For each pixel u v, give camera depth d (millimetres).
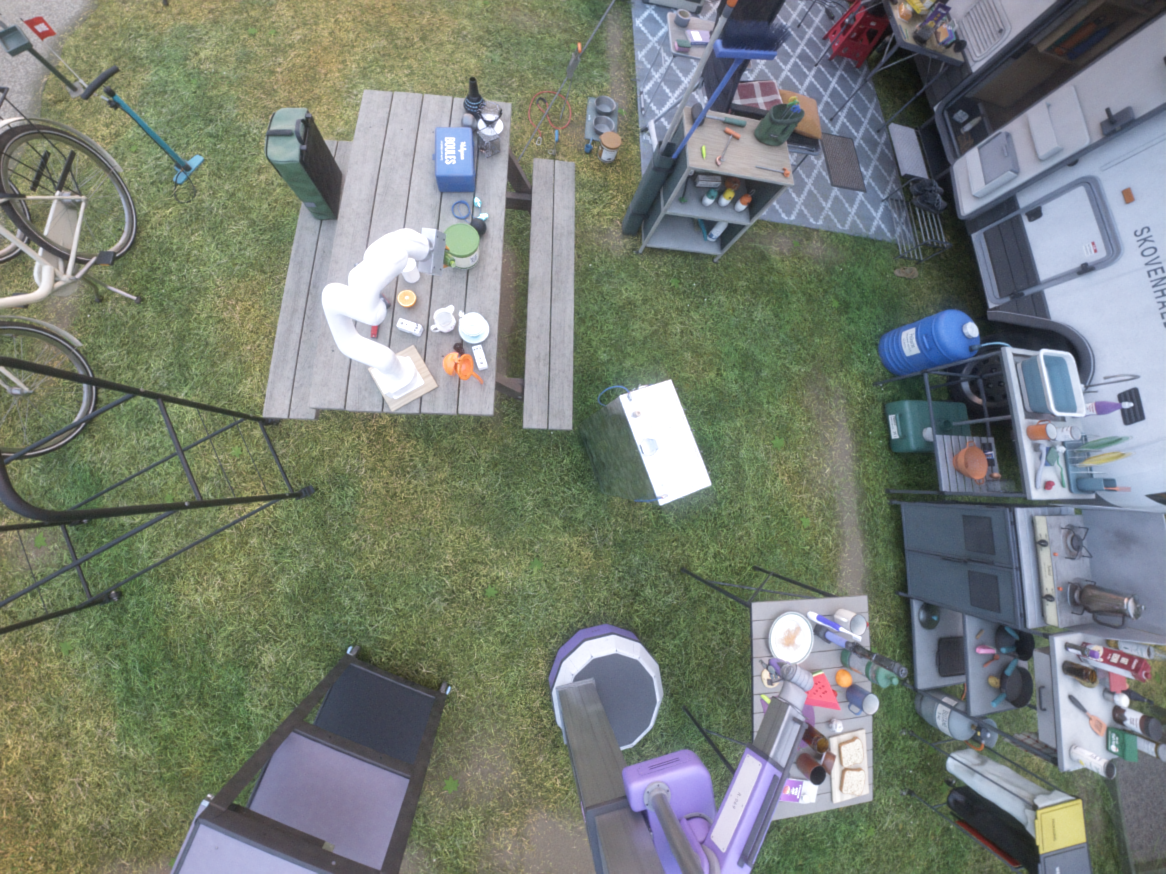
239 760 1663
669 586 2036
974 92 2309
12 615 1629
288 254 2118
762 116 1876
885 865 1912
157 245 2026
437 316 1361
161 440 1867
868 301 2562
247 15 2380
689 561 2081
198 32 2308
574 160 2458
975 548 1780
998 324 2689
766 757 958
